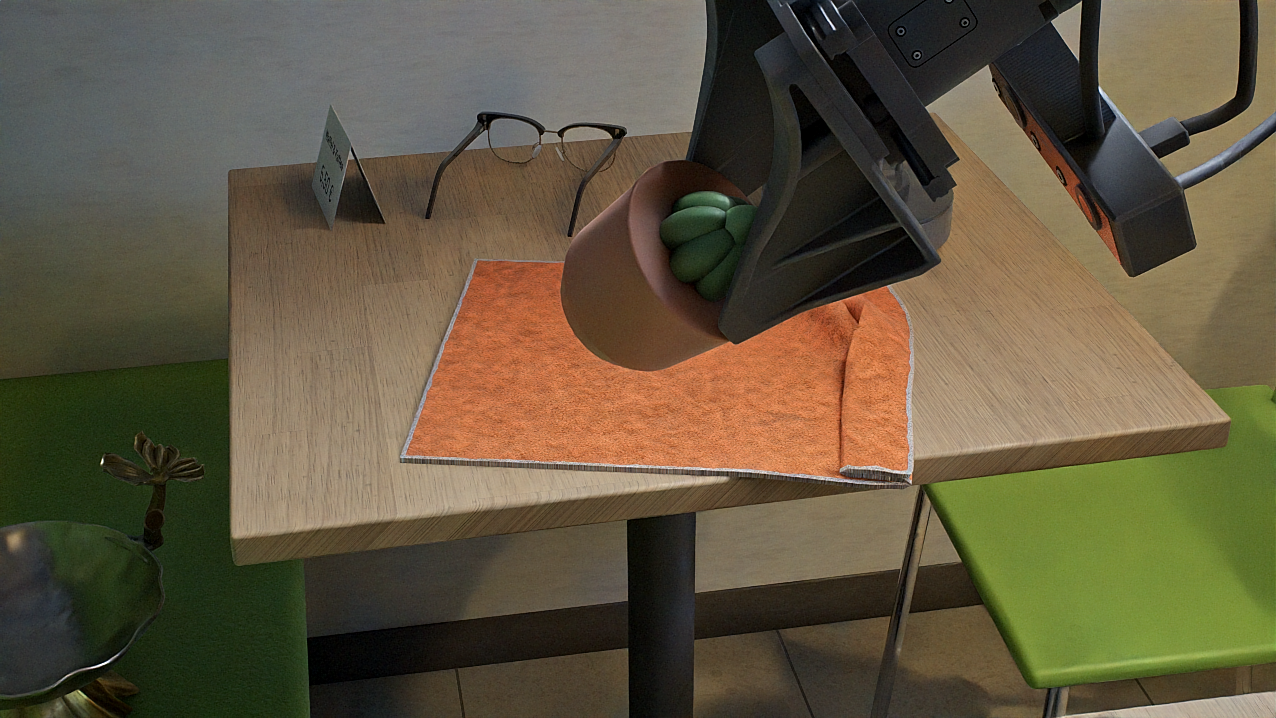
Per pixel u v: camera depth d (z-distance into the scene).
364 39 1.765
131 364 1.884
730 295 0.616
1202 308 2.111
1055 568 1.554
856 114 0.553
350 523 1.117
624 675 2.140
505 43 1.794
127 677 1.418
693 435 1.198
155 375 1.851
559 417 1.219
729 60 0.639
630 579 1.548
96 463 1.700
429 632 2.117
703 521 2.121
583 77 1.827
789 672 2.143
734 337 0.630
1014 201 1.546
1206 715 0.950
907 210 0.593
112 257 1.823
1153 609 1.501
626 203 0.630
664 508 1.160
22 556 1.407
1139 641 1.463
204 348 1.892
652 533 1.505
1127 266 0.616
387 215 1.524
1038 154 1.970
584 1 1.789
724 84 0.644
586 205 1.541
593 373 1.273
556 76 1.821
